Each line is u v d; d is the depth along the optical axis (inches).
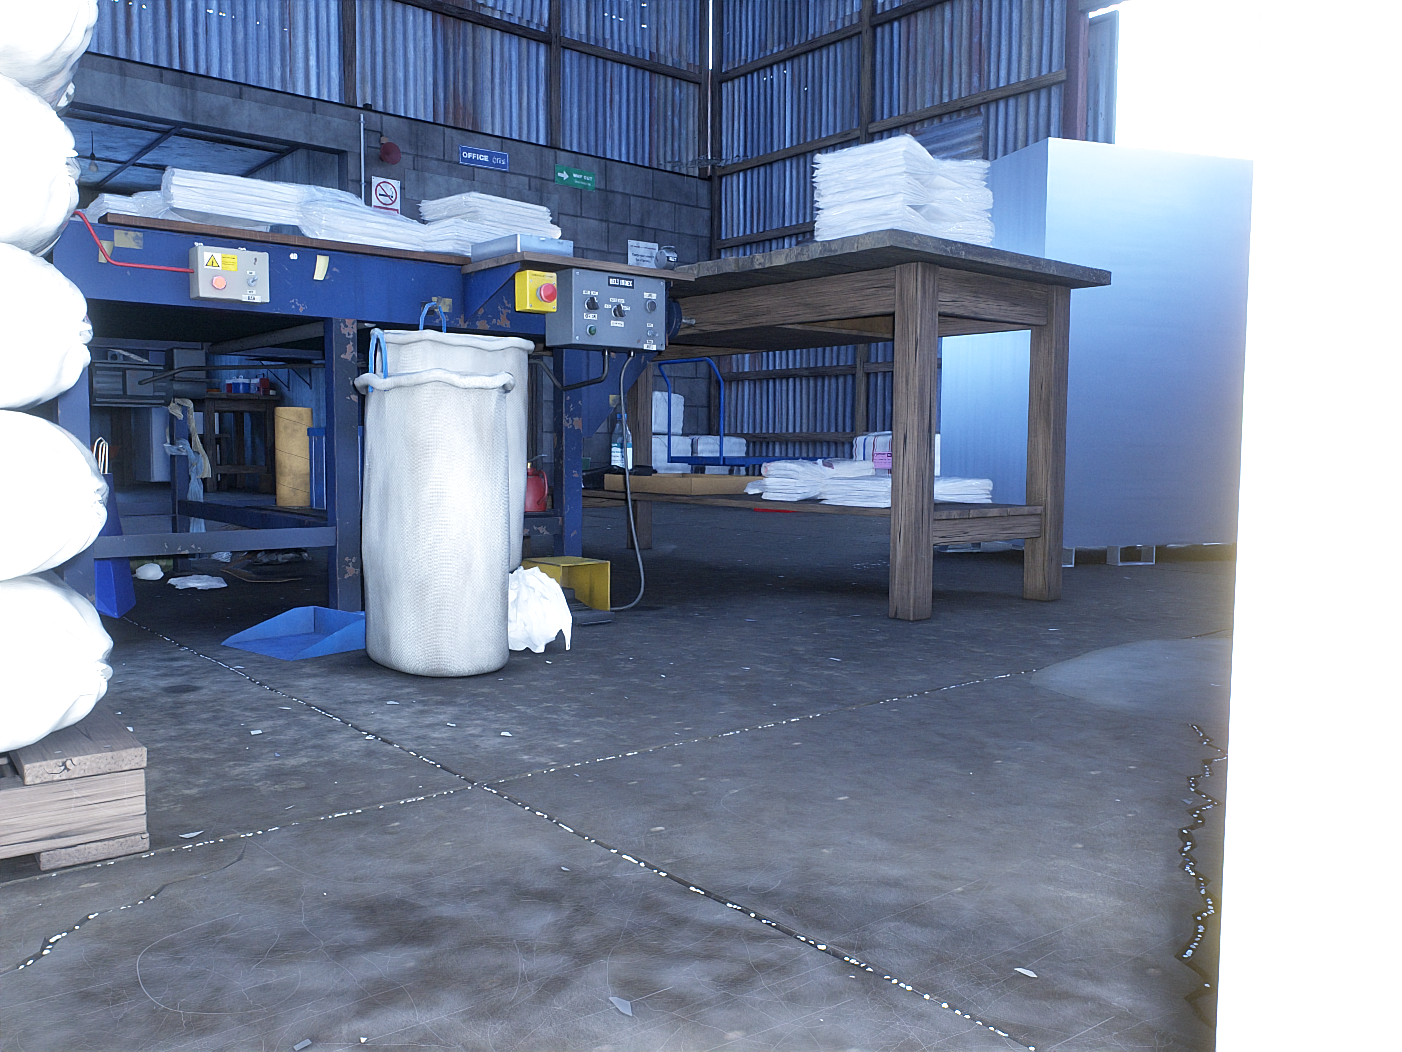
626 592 115.62
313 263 89.71
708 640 87.61
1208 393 147.96
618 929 35.33
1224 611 105.23
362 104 297.45
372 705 65.16
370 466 75.44
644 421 161.50
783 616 100.18
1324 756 8.97
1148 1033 29.29
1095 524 143.94
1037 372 110.56
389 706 64.94
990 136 289.86
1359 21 8.56
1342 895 8.95
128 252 81.10
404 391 72.09
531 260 90.34
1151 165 142.66
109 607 96.42
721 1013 30.15
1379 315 8.59
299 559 141.48
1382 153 8.52
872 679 73.43
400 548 72.66
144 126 307.74
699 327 118.85
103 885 38.52
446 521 71.34
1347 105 8.64
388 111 302.01
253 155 338.17
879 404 321.96
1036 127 280.30
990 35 288.78
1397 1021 8.77
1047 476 110.19
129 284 81.27
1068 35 270.36
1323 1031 9.09
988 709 65.28
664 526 209.04
